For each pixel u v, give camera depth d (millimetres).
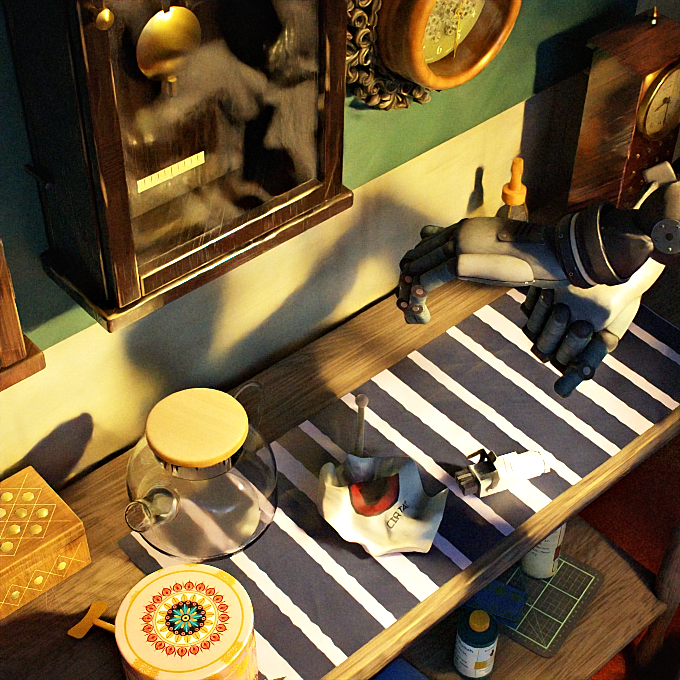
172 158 1043
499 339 1344
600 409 1267
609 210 941
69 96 847
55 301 1058
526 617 1762
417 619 1079
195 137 1048
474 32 1184
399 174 1323
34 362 928
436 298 1397
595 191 1386
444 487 1189
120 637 954
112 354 1163
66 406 1158
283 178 1097
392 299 1395
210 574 996
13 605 1075
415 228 1399
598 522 2146
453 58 1178
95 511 1165
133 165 1016
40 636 1063
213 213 1058
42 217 998
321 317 1366
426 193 1377
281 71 1042
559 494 1184
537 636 1739
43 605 1087
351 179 1249
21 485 1110
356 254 1348
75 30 795
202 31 987
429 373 1305
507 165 1462
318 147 1035
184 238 1032
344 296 1375
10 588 1060
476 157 1407
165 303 993
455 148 1369
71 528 1075
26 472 1122
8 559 1050
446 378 1299
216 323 1245
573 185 1409
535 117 1447
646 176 992
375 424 1249
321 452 1220
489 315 1374
